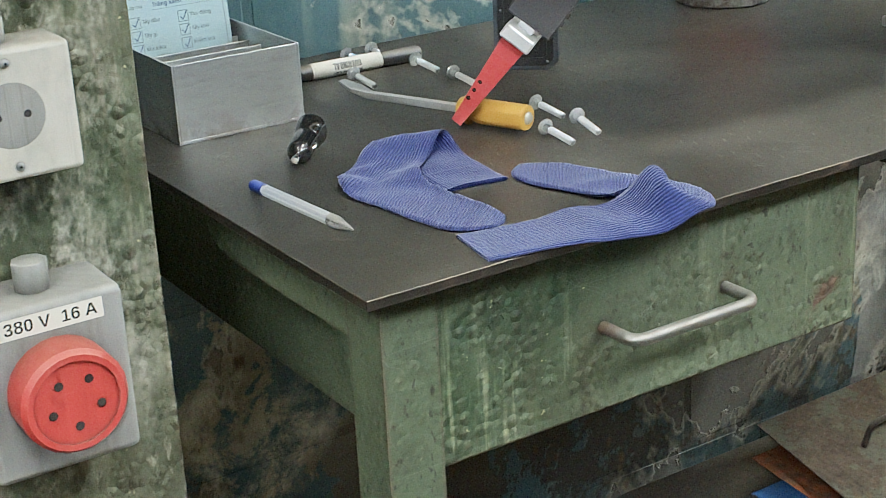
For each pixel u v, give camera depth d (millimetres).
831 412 1966
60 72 961
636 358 1166
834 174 1231
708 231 1170
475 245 1060
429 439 1072
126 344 1025
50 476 1087
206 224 1236
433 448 1077
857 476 1866
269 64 1348
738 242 1192
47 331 989
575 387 1139
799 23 1633
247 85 1342
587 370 1141
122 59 1029
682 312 1179
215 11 1439
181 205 1272
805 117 1314
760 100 1369
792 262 1233
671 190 1096
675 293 1169
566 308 1112
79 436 991
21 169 963
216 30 1443
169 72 1302
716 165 1206
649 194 1104
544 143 1281
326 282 1027
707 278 1184
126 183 1056
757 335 1234
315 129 1279
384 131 1335
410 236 1091
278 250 1081
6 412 989
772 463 1948
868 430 1899
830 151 1225
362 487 1105
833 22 1630
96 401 991
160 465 1134
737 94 1390
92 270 1031
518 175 1196
